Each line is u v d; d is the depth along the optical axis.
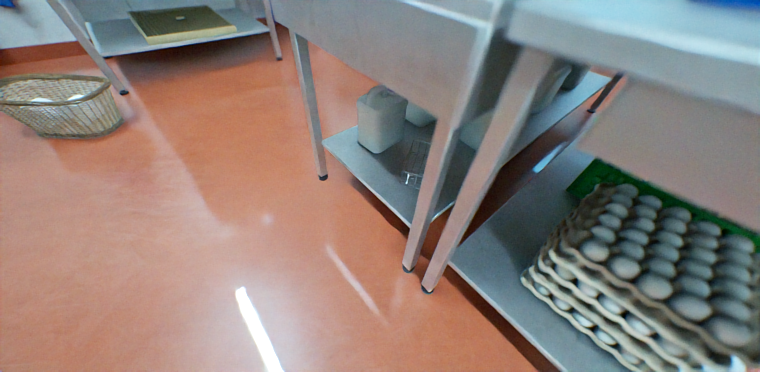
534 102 0.376
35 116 1.304
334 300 0.896
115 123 1.478
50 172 1.240
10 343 0.791
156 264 0.959
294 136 1.516
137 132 1.468
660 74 0.243
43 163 1.277
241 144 1.442
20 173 1.229
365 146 1.088
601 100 1.783
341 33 0.575
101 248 0.995
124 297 0.881
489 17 0.328
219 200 1.169
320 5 0.588
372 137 1.021
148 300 0.876
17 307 0.855
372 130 0.997
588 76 1.707
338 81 2.024
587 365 0.606
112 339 0.802
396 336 0.831
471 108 0.435
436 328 0.852
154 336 0.809
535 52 0.324
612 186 0.690
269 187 1.235
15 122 1.474
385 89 0.958
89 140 1.404
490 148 0.437
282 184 1.252
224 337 0.811
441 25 0.382
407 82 0.487
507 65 0.429
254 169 1.313
